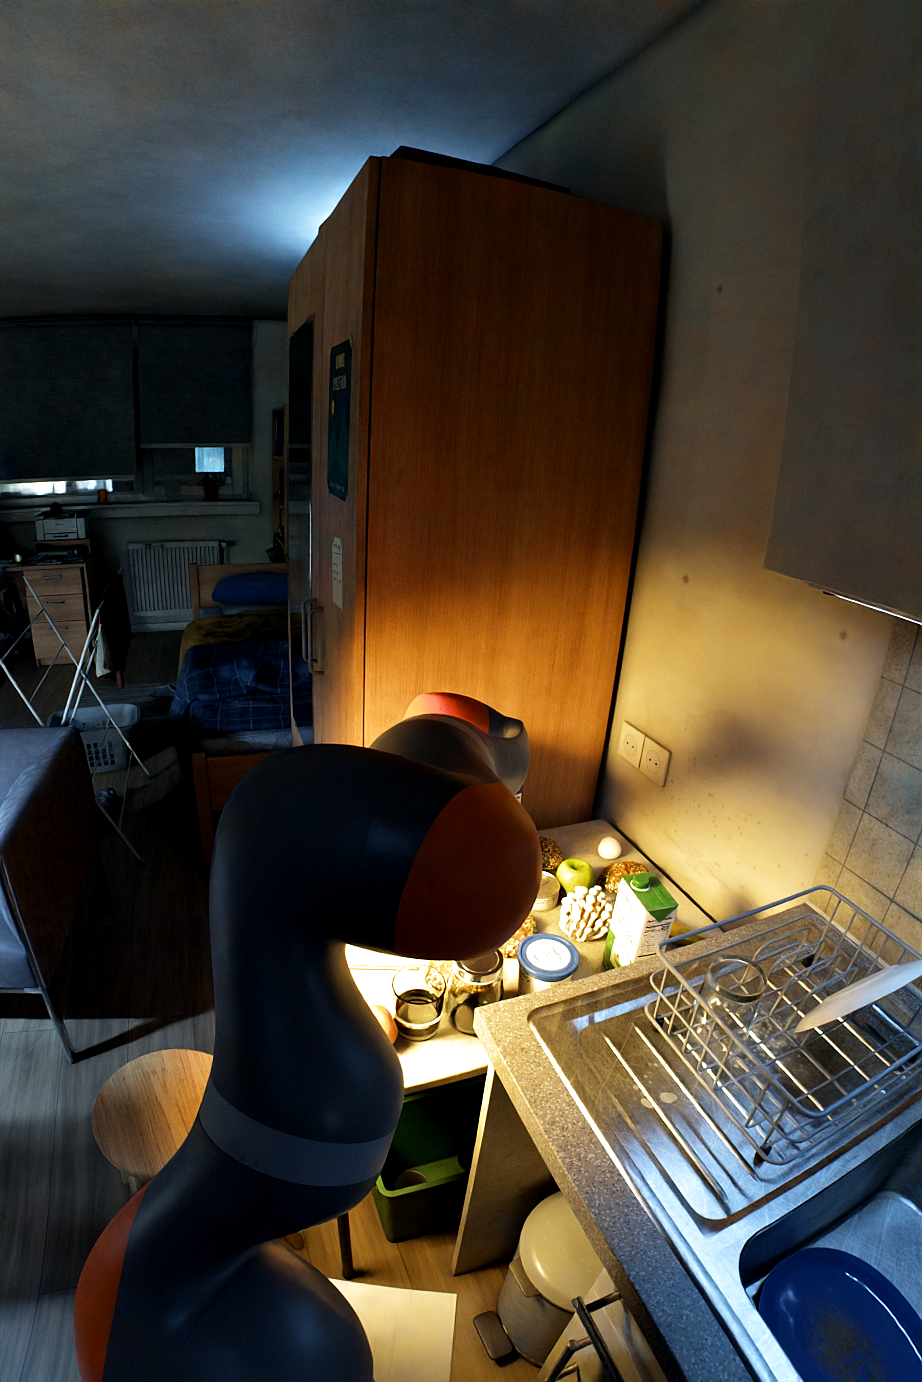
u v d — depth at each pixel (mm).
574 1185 544
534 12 997
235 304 4104
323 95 1376
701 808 1233
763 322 963
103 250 2664
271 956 384
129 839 2528
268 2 987
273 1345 317
